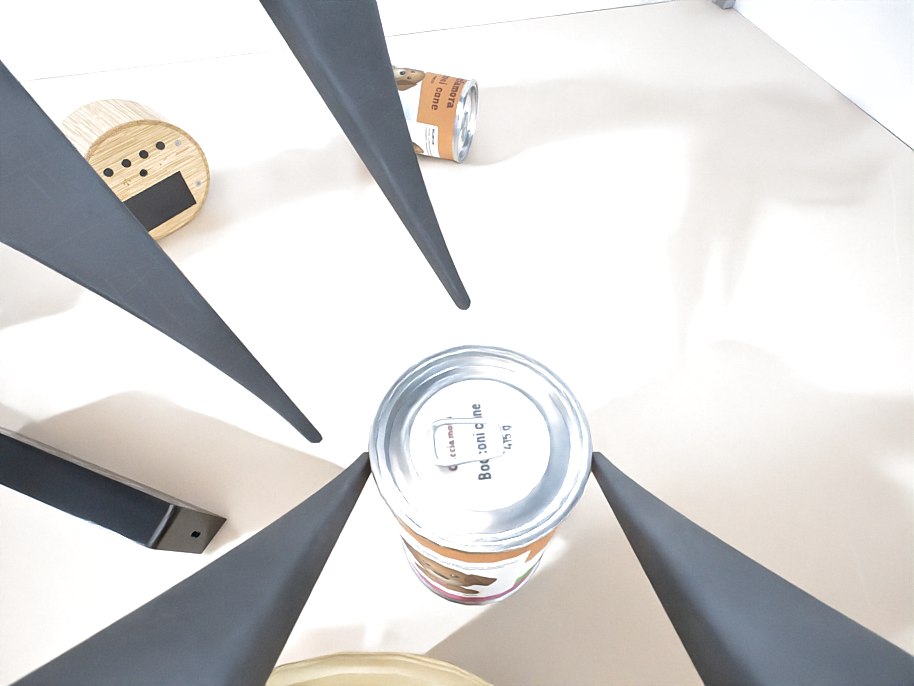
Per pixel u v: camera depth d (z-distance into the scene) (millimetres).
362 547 295
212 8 536
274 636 88
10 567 282
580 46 624
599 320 393
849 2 557
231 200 449
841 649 73
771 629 77
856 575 298
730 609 82
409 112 439
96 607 273
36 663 258
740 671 72
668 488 322
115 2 506
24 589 276
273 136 502
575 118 540
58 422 330
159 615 83
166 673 70
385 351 370
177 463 318
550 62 600
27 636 265
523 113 541
